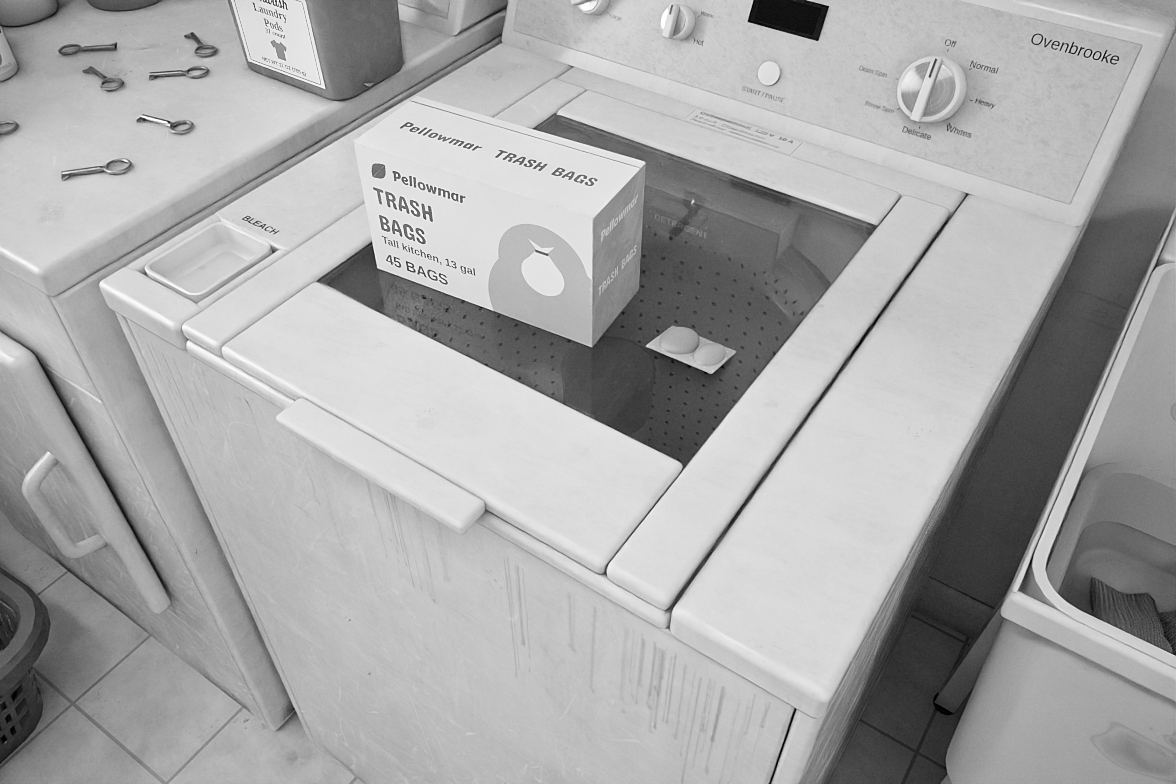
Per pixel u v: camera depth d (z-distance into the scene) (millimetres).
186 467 992
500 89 1066
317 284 811
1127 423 1055
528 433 689
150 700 1521
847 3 932
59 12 1206
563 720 808
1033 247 859
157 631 1520
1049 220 889
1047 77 860
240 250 886
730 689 612
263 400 770
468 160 723
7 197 910
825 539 628
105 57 1118
